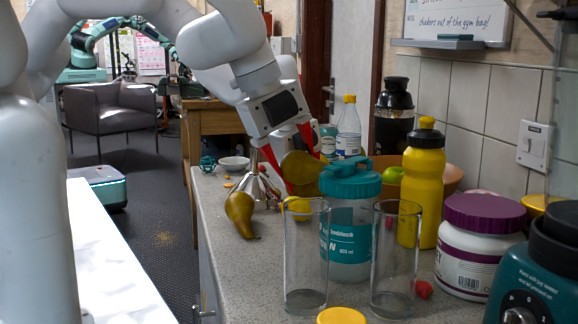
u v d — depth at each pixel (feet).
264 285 2.519
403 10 4.647
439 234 2.473
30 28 3.422
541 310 1.693
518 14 2.807
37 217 1.941
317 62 7.929
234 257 2.829
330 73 7.971
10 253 1.943
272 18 10.183
